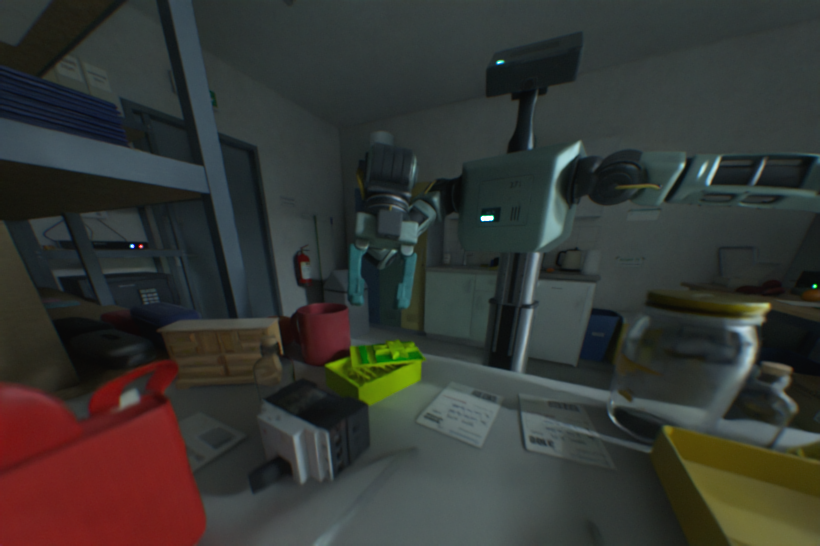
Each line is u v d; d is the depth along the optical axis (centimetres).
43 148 29.0
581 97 219.9
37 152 28.7
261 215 259.1
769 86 177.2
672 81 195.4
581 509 19.1
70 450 10.6
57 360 35.9
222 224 46.1
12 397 10.2
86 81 128.7
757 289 136.3
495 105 247.8
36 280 117.4
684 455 22.8
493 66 57.0
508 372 39.9
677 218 215.8
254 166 244.0
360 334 299.2
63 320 55.6
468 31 177.0
